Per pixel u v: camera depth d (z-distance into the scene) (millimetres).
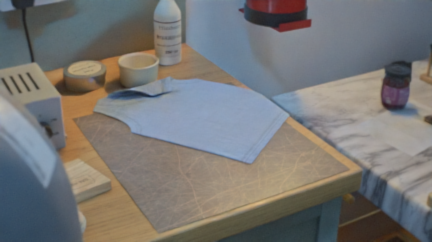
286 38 1633
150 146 1035
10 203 245
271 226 969
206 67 1333
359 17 1731
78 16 1298
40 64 1301
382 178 1233
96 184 907
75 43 1321
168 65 1342
